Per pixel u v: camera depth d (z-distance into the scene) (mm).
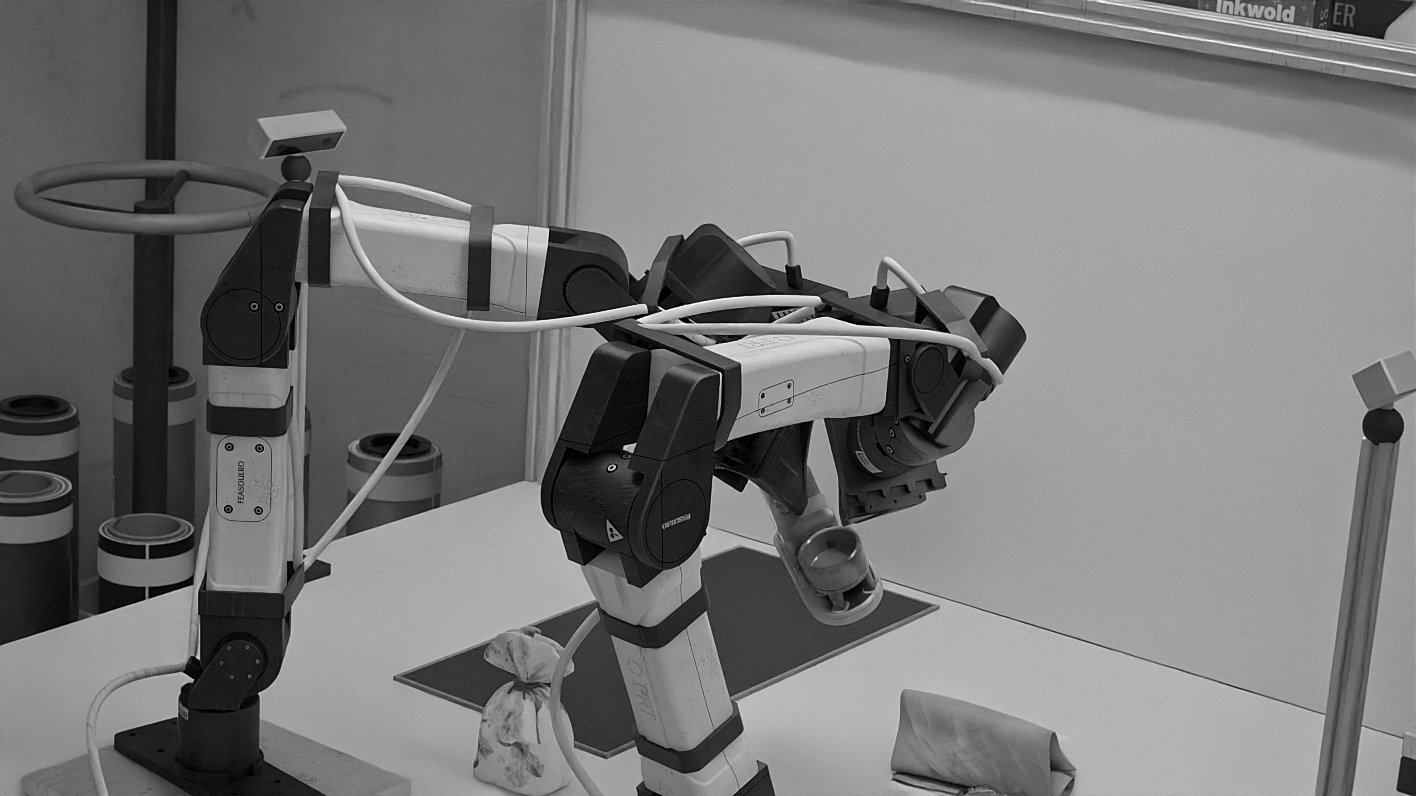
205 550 2253
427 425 3920
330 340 3996
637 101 2866
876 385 1896
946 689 2519
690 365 1769
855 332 1786
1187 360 2536
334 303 3978
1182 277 2524
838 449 2063
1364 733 2479
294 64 3935
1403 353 1884
